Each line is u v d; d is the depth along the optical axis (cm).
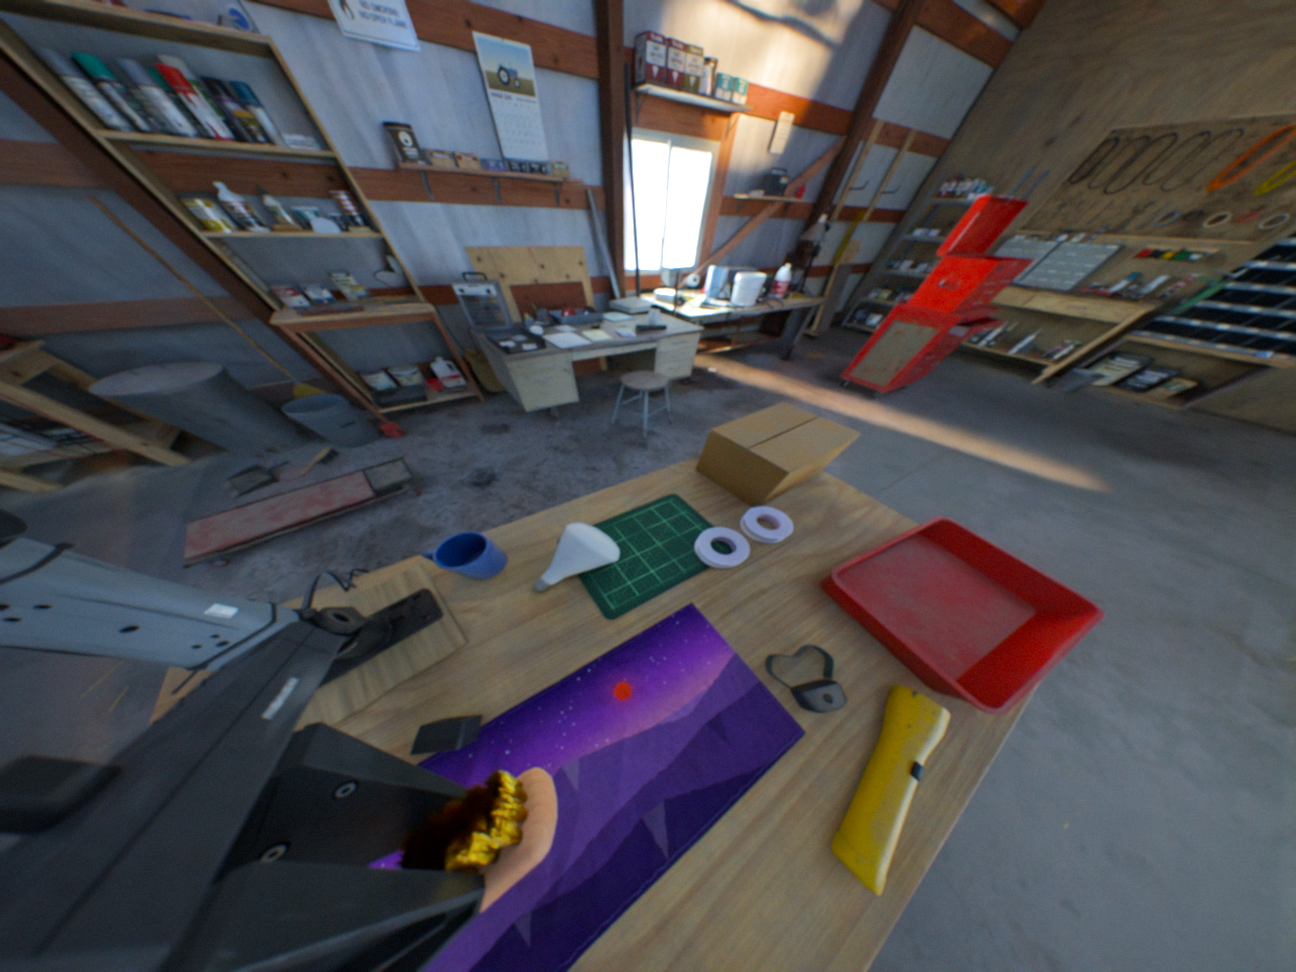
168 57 106.1
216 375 150.7
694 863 28.5
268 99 125.4
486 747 34.1
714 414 241.9
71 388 161.6
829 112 228.6
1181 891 73.9
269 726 8.5
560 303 239.1
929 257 357.2
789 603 48.1
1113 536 159.4
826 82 214.9
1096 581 138.6
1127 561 147.6
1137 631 121.8
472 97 148.9
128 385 135.6
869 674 40.9
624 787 32.1
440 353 235.8
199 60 113.5
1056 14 235.8
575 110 168.5
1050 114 257.7
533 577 49.9
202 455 183.0
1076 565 144.8
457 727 31.9
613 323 211.6
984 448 218.4
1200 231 234.3
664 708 37.3
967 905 71.3
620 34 146.2
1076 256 274.6
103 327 149.0
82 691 95.7
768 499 60.8
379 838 11.9
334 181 147.3
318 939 7.4
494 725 35.4
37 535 137.6
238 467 176.2
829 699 35.6
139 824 5.6
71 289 138.5
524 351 163.6
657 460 194.7
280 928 7.1
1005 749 92.9
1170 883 74.8
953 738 36.1
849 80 220.8
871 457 205.3
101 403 171.1
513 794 12.9
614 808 30.9
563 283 231.3
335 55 124.8
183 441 192.6
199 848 5.7
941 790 32.8
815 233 279.9
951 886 73.3
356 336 202.2
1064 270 285.6
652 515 60.7
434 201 168.3
